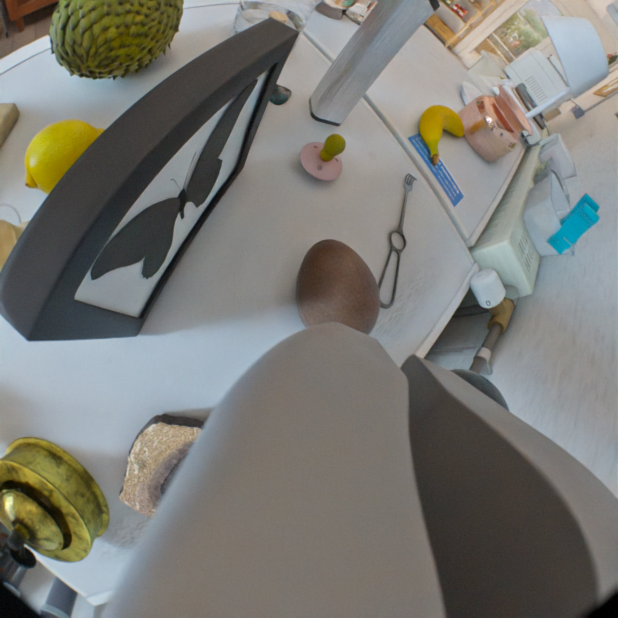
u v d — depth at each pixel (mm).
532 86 906
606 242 238
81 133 125
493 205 389
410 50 467
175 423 129
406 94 377
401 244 270
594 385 128
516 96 622
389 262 256
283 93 255
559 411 140
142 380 144
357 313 159
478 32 2875
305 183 241
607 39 1363
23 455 67
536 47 2352
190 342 166
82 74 141
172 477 111
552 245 286
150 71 203
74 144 121
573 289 241
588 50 220
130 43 137
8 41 624
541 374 190
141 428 132
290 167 239
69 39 100
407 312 250
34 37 743
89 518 71
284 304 202
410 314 250
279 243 214
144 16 130
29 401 97
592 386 129
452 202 335
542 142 543
